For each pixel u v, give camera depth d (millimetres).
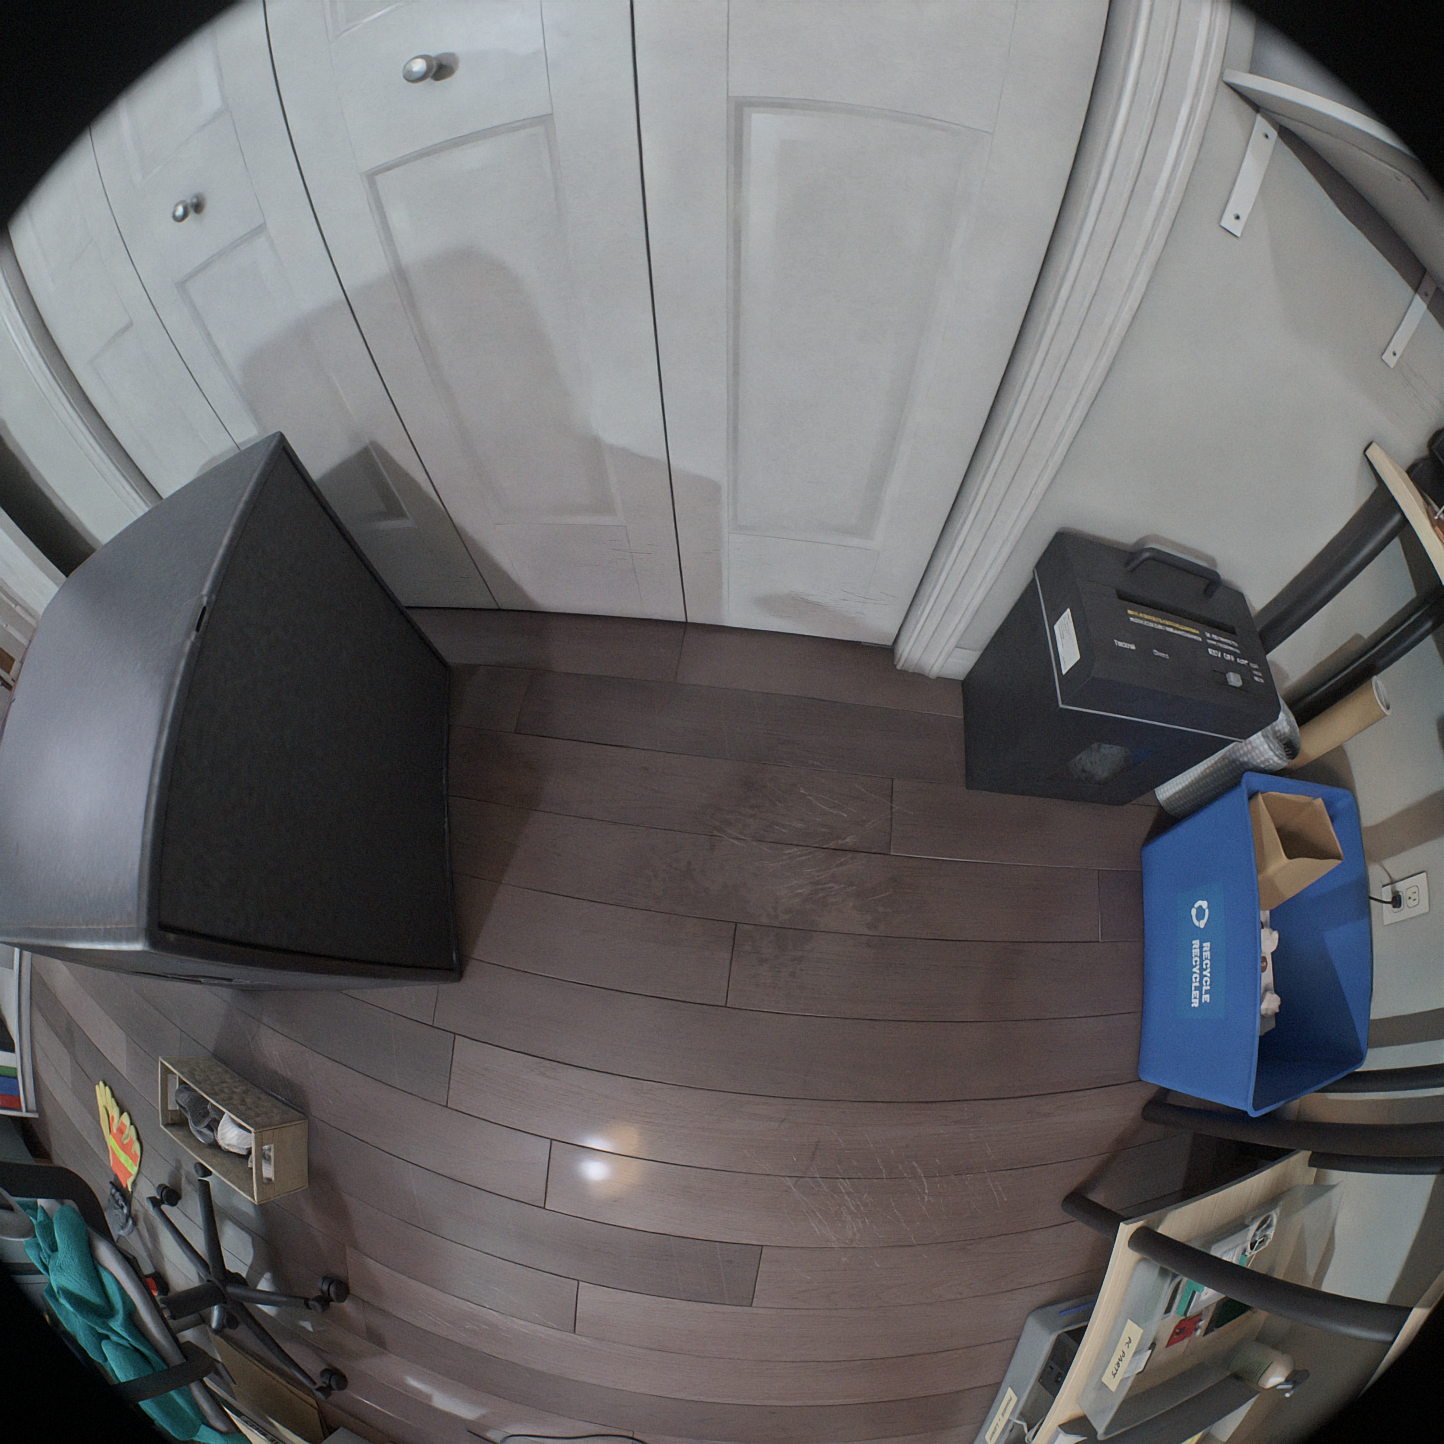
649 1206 622
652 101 231
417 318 438
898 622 902
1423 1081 221
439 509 744
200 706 329
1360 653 588
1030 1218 590
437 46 127
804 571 819
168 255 209
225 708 364
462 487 700
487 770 884
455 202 308
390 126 200
